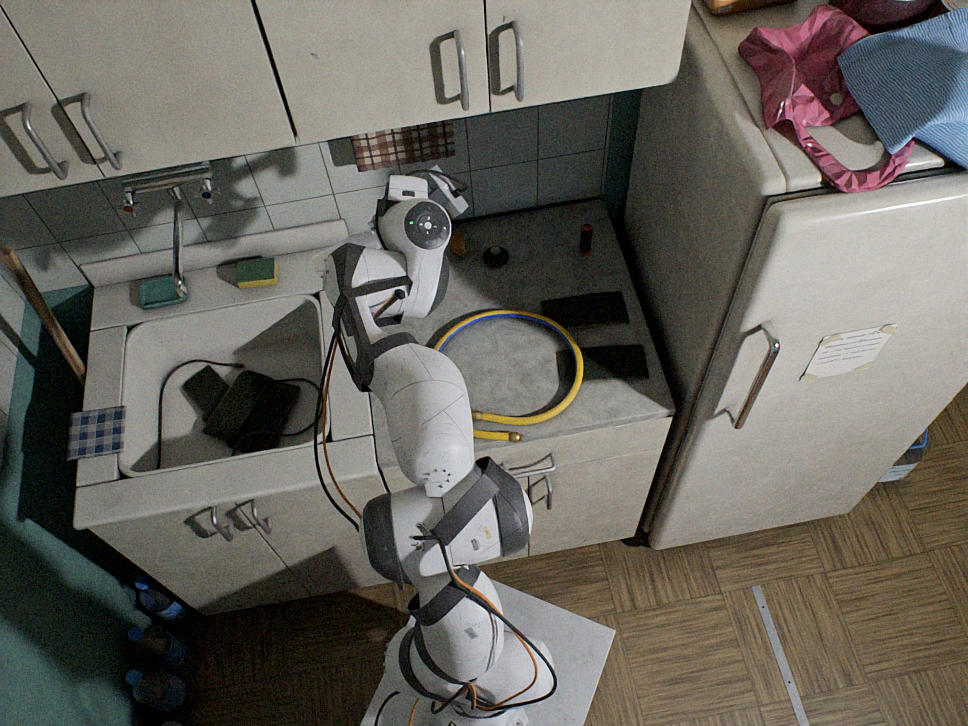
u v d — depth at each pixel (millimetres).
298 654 2234
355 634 2253
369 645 2236
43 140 1161
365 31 1104
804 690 2105
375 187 1767
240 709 2167
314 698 2171
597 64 1217
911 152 1131
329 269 1195
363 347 1084
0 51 1034
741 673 2137
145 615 2214
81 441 1648
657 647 2186
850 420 1684
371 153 1610
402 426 1004
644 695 2124
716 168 1262
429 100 1221
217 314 1816
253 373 1873
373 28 1102
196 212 1738
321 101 1189
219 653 2248
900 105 1120
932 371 1551
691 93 1310
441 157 1653
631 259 1880
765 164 1134
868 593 2223
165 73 1105
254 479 1585
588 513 2027
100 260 1810
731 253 1263
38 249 1748
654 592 2263
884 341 1406
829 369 1462
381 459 1594
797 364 1428
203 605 2127
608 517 2078
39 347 1889
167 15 1034
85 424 1669
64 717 1702
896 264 1208
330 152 1663
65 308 1931
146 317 1809
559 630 1582
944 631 2157
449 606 991
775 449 1747
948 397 1673
